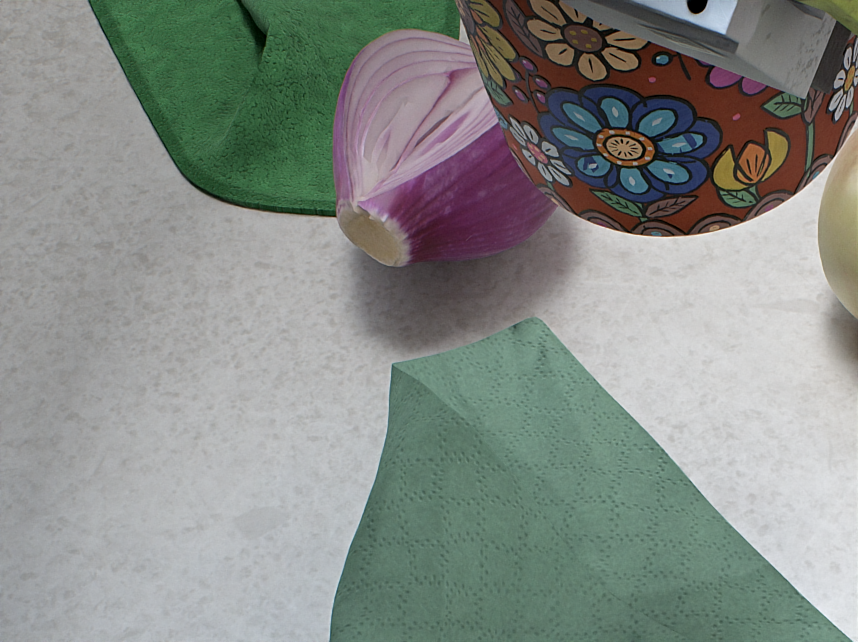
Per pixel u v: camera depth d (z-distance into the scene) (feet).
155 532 1.956
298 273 2.138
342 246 2.157
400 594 1.791
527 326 2.080
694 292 2.103
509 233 2.038
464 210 1.988
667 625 1.871
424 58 2.069
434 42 2.080
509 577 1.844
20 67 2.332
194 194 2.208
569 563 1.878
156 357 2.080
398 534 1.812
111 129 2.270
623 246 2.143
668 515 1.936
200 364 2.072
